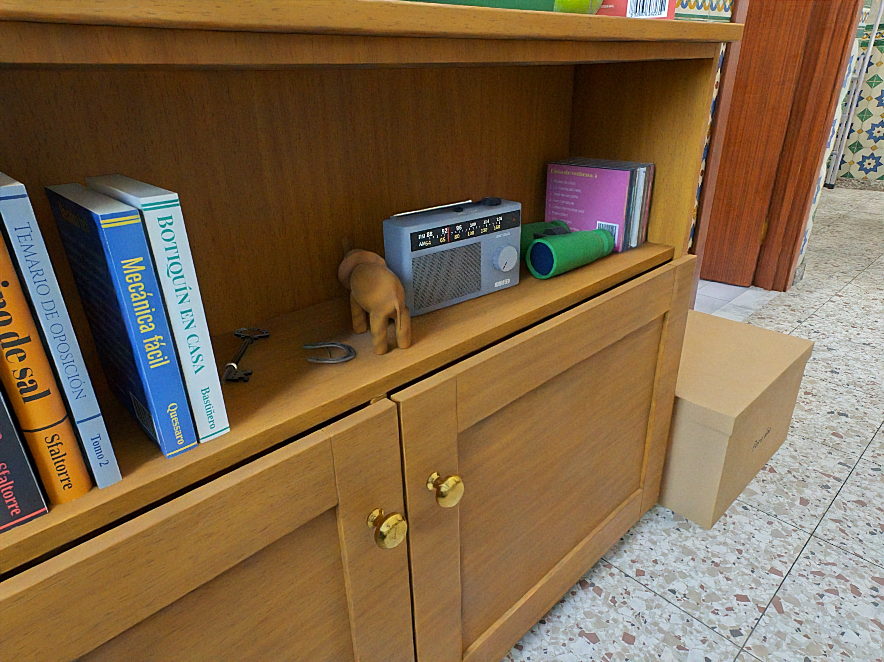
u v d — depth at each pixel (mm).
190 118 540
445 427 559
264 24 329
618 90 871
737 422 993
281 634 495
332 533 503
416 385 530
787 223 2125
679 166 838
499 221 676
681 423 1060
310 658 530
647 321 816
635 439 931
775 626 904
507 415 646
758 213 2143
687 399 1033
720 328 1309
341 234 693
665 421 981
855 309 2039
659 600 950
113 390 502
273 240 633
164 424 408
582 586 978
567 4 637
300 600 499
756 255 2196
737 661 853
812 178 2032
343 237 696
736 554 1035
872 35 3579
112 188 394
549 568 840
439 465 570
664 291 827
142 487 393
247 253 616
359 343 590
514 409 652
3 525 354
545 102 887
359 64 420
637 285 762
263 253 629
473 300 693
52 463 366
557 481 779
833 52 1884
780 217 2125
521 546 759
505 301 687
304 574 493
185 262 387
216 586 433
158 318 384
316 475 460
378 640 582
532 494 740
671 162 845
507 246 686
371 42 404
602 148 918
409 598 599
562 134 939
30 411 349
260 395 498
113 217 349
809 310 2042
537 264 760
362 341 594
